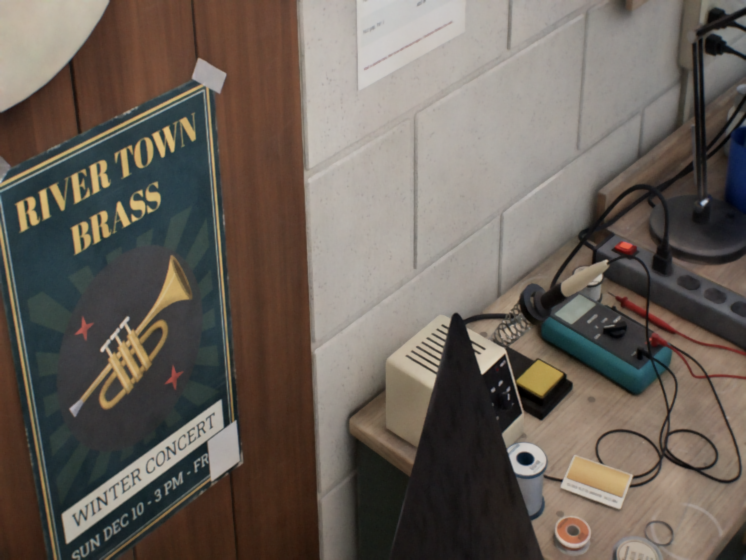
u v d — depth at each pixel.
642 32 1.940
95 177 1.171
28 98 1.088
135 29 1.158
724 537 1.437
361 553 1.711
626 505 1.475
